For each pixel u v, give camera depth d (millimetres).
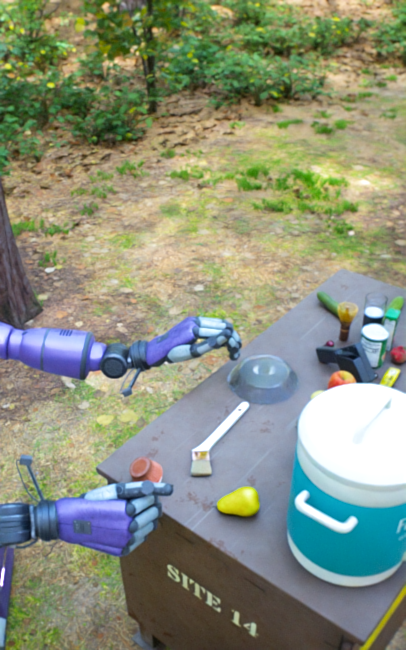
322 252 4063
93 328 3618
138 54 9386
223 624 1558
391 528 1106
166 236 4446
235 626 1517
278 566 1296
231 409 1696
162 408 3020
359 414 1146
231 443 1596
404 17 9523
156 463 1500
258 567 1300
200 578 1519
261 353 1875
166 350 1734
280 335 1937
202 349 1681
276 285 3793
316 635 1276
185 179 5209
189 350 1698
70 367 1792
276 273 3904
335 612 1194
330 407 1170
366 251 4026
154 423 1684
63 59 9452
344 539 1143
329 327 1945
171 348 1726
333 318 1981
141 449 1612
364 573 1191
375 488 1041
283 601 1302
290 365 1817
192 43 6812
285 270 3924
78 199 5147
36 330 1829
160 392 3116
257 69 6829
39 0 8333
